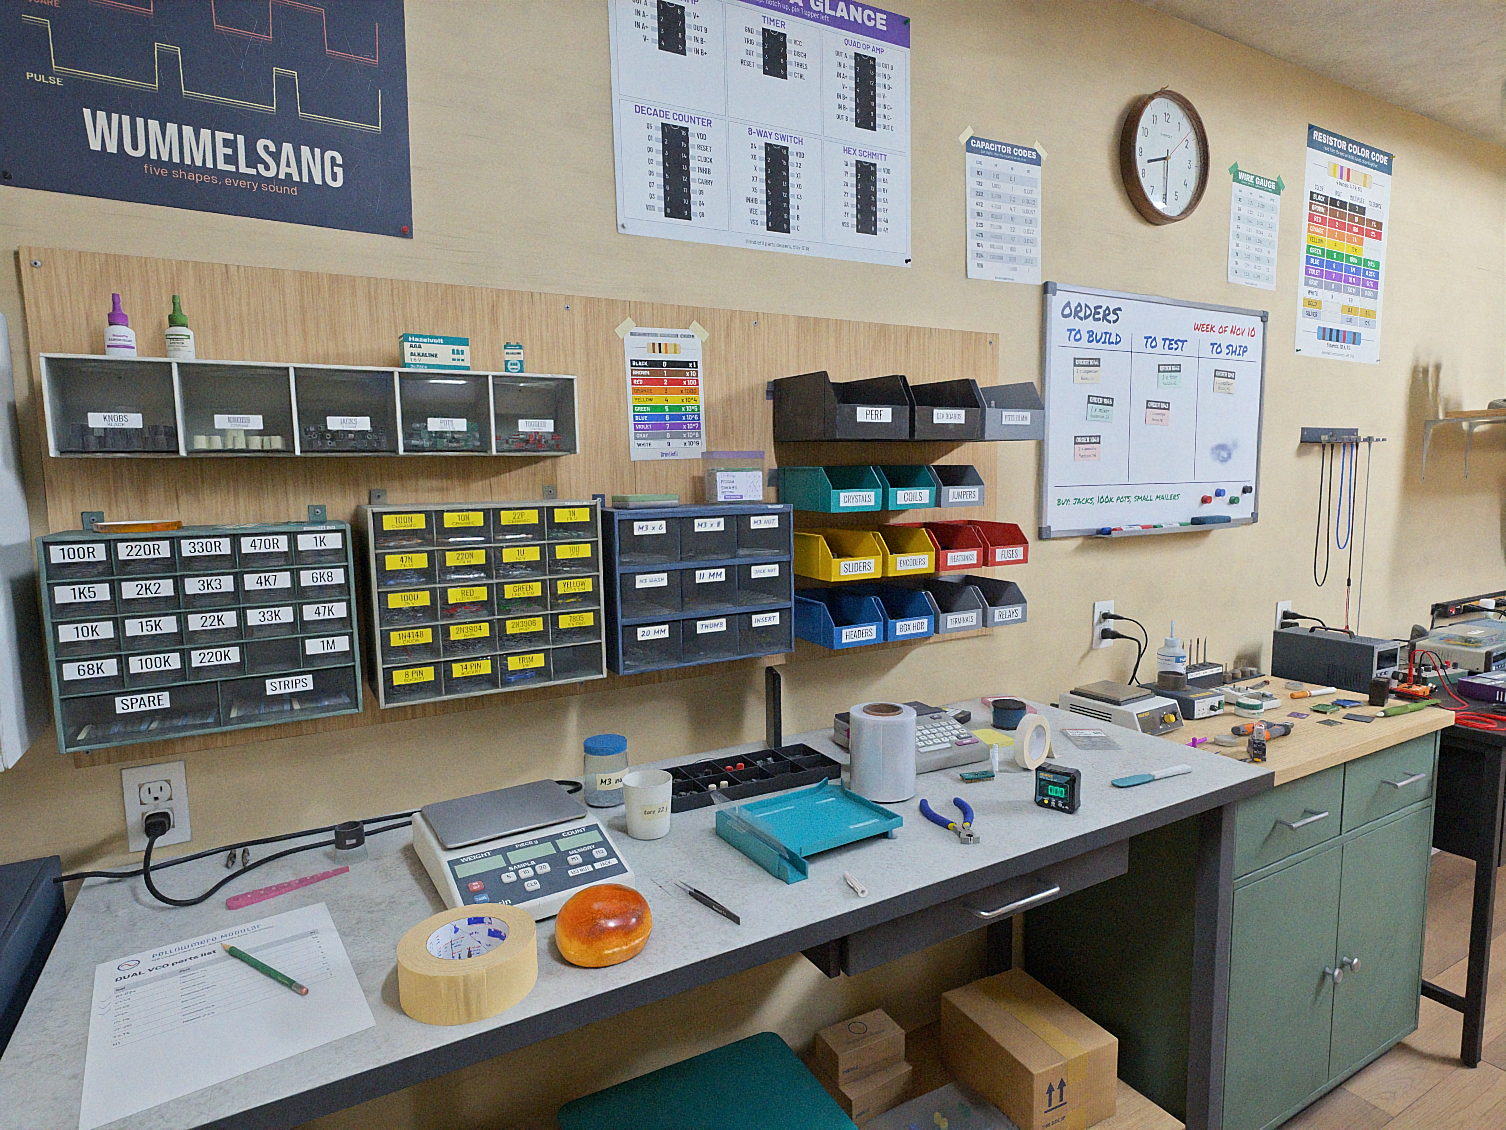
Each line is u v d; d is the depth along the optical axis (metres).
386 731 1.250
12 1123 0.659
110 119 1.031
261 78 1.102
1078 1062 1.491
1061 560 1.936
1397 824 1.832
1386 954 1.861
